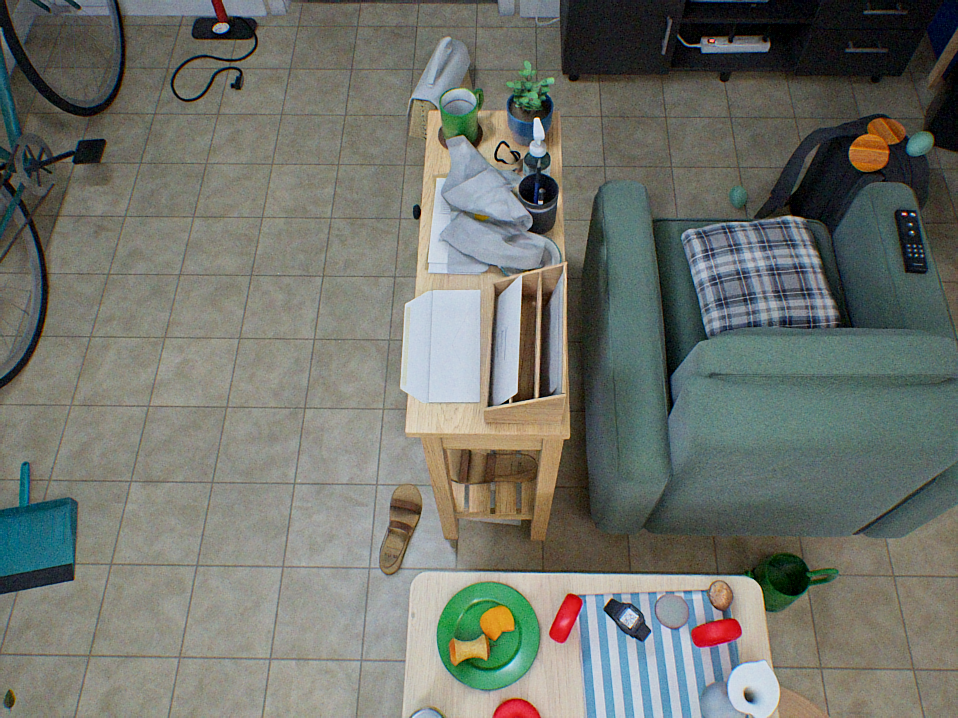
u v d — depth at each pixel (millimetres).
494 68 2989
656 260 1904
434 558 2137
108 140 2838
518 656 1313
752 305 1889
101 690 1991
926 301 1800
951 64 2876
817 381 1502
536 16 3016
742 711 1088
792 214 2651
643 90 2930
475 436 1457
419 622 1350
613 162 2772
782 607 2023
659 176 2741
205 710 1967
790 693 1552
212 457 2276
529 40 3057
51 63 3020
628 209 1928
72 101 2668
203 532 2175
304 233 2641
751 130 2835
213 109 2904
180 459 2274
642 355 1742
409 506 2153
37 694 1988
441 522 2020
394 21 3113
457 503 1977
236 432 2312
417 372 1503
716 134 2828
